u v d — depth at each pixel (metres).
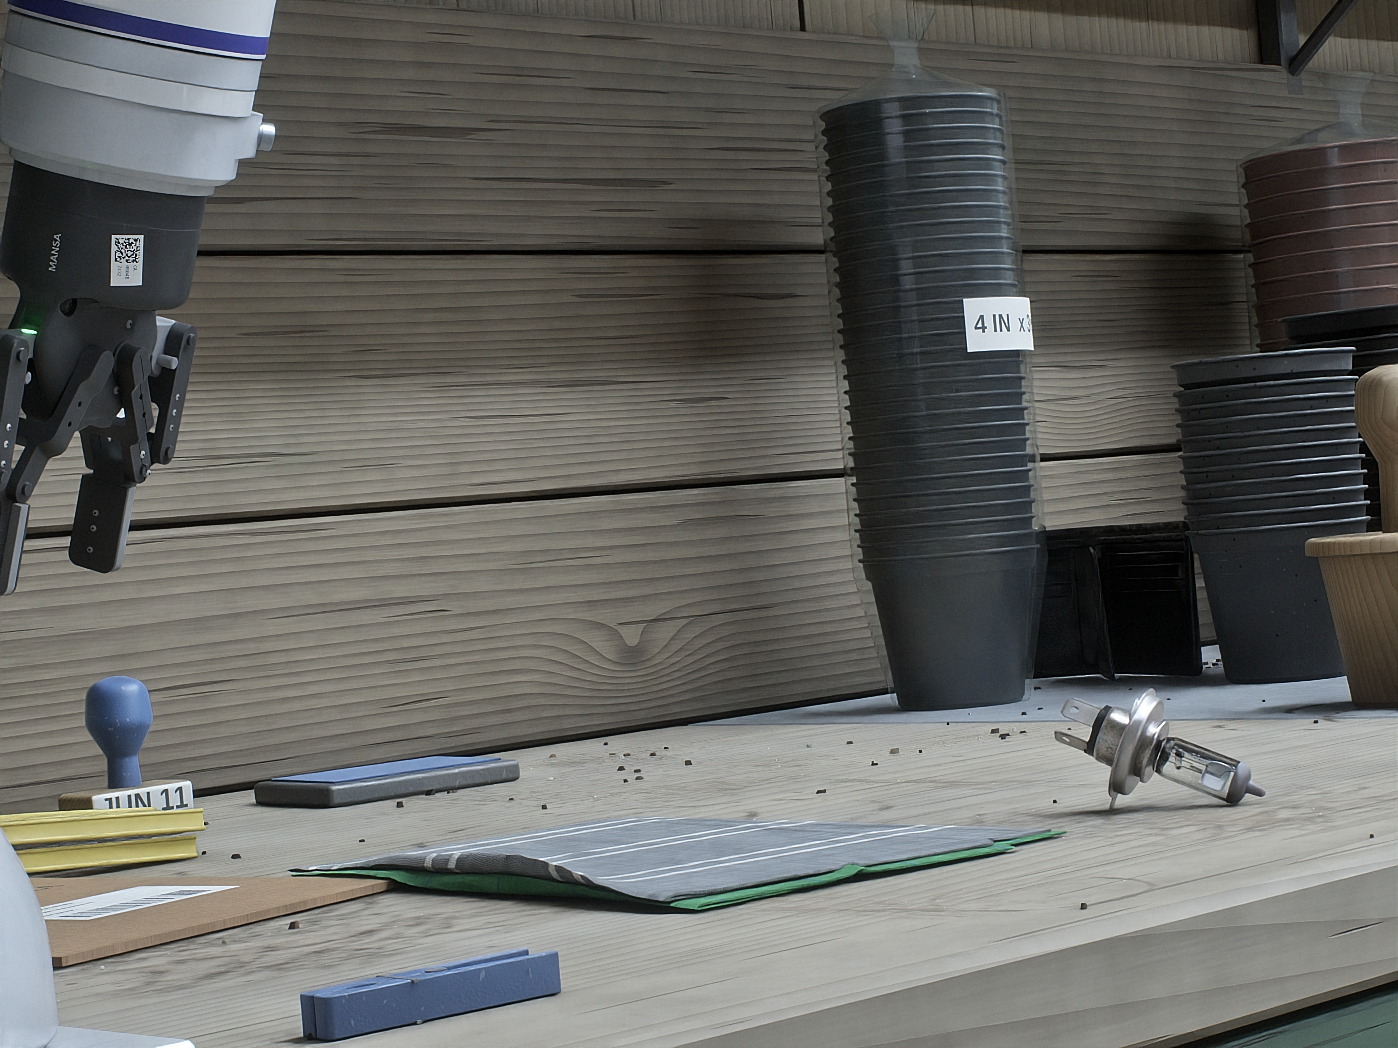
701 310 1.788
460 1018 0.746
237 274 1.561
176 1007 0.805
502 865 0.986
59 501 1.480
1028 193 2.002
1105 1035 0.809
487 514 1.666
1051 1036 0.794
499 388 1.678
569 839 1.107
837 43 1.883
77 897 1.062
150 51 1.094
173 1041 0.648
